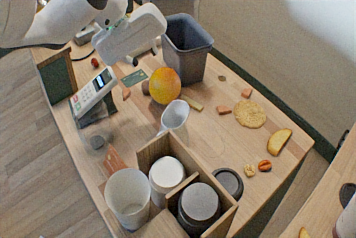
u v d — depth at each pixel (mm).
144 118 745
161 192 513
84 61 922
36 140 1856
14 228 1381
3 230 1356
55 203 1536
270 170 643
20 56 2636
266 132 723
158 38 955
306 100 1782
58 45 491
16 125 1948
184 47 923
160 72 717
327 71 1524
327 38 1420
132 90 819
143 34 614
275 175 633
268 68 1979
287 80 1865
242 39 2079
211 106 782
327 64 1502
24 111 2056
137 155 513
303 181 1686
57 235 1399
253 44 2003
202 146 688
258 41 1945
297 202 1584
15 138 1858
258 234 1043
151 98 798
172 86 714
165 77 709
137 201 553
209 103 789
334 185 608
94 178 617
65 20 447
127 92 795
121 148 677
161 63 911
